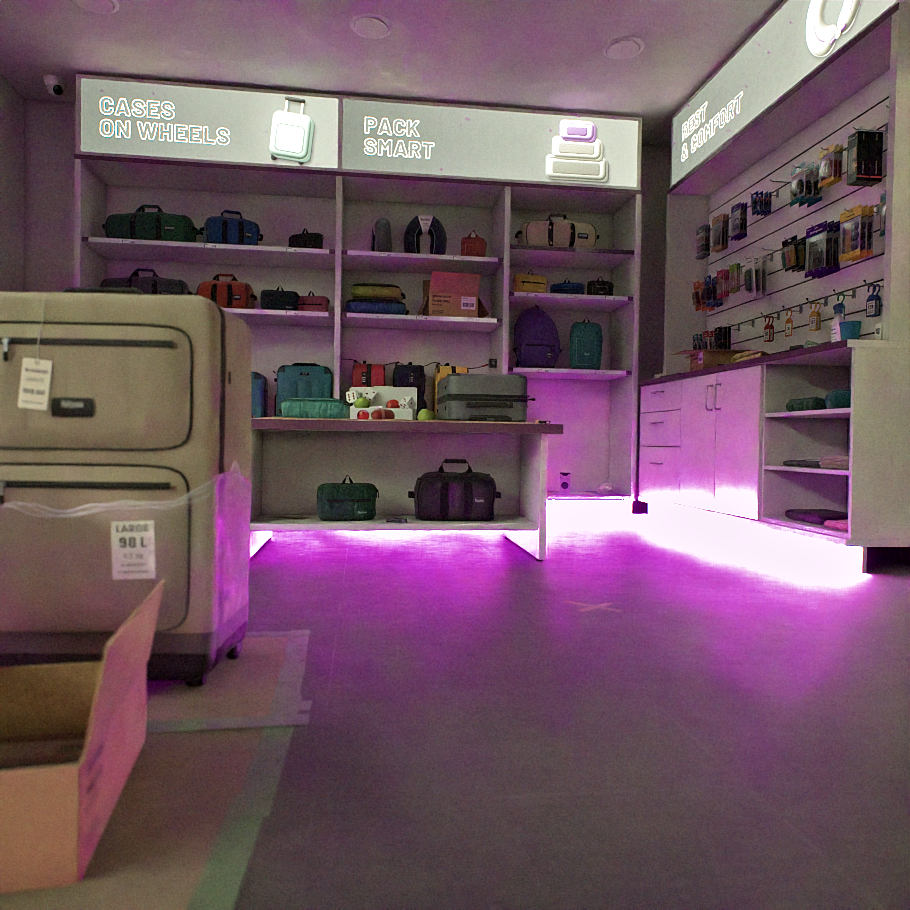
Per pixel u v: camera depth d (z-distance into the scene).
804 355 3.030
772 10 3.661
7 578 1.295
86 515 1.294
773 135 3.873
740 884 0.798
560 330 5.205
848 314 3.442
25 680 1.106
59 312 1.316
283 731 1.186
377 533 3.698
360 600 2.159
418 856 0.840
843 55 3.079
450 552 3.108
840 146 3.363
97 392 1.303
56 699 1.117
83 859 0.799
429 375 5.088
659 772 1.063
